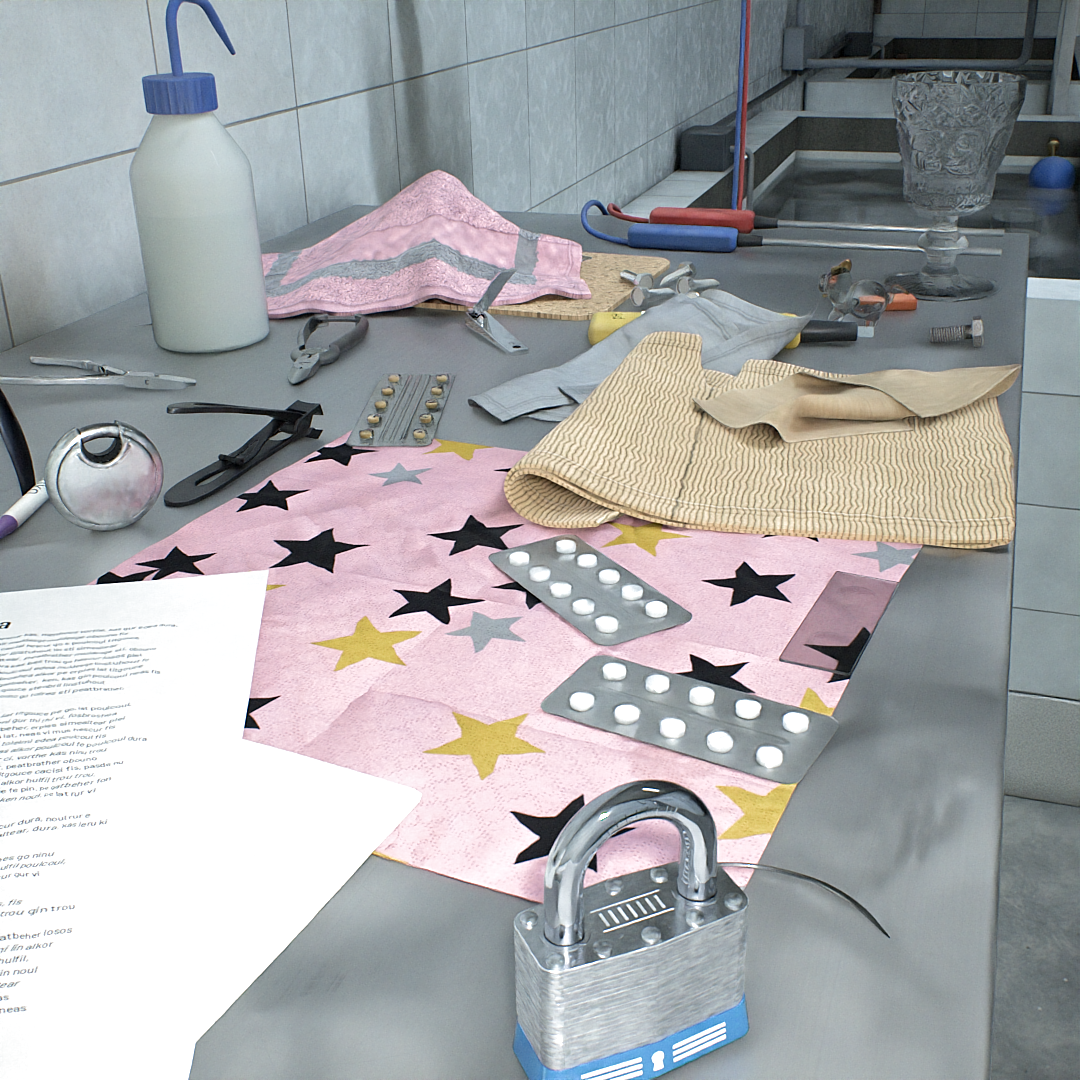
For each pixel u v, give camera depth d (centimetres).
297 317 90.2
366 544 56.0
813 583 51.9
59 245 88.6
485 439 67.7
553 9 174.6
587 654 47.3
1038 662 177.9
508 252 94.2
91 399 75.1
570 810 38.9
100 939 34.3
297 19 114.0
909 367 76.9
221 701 44.8
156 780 40.5
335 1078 30.1
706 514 57.3
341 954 33.8
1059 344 160.3
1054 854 175.8
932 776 40.2
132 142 94.7
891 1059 30.3
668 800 27.8
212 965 33.5
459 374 77.8
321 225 118.6
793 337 78.3
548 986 27.7
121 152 93.6
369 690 45.3
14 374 79.8
